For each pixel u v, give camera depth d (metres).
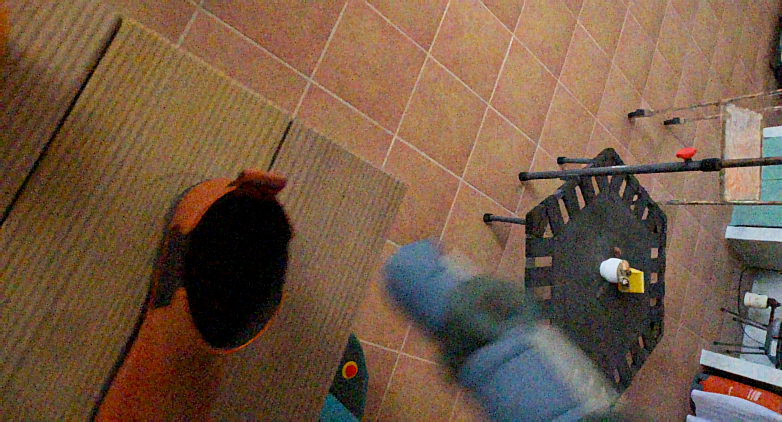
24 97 0.297
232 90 0.373
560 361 0.060
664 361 2.638
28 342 0.300
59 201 0.308
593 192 1.723
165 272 0.277
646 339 1.986
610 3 2.227
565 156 2.039
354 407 1.148
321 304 0.425
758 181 2.225
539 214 1.528
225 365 0.322
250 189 0.238
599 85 2.186
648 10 2.445
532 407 0.055
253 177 0.227
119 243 0.329
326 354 0.429
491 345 0.063
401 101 1.505
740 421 2.588
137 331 0.325
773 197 2.977
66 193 0.310
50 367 0.307
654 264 2.015
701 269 2.909
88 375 0.320
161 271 0.295
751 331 3.341
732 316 3.231
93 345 0.321
